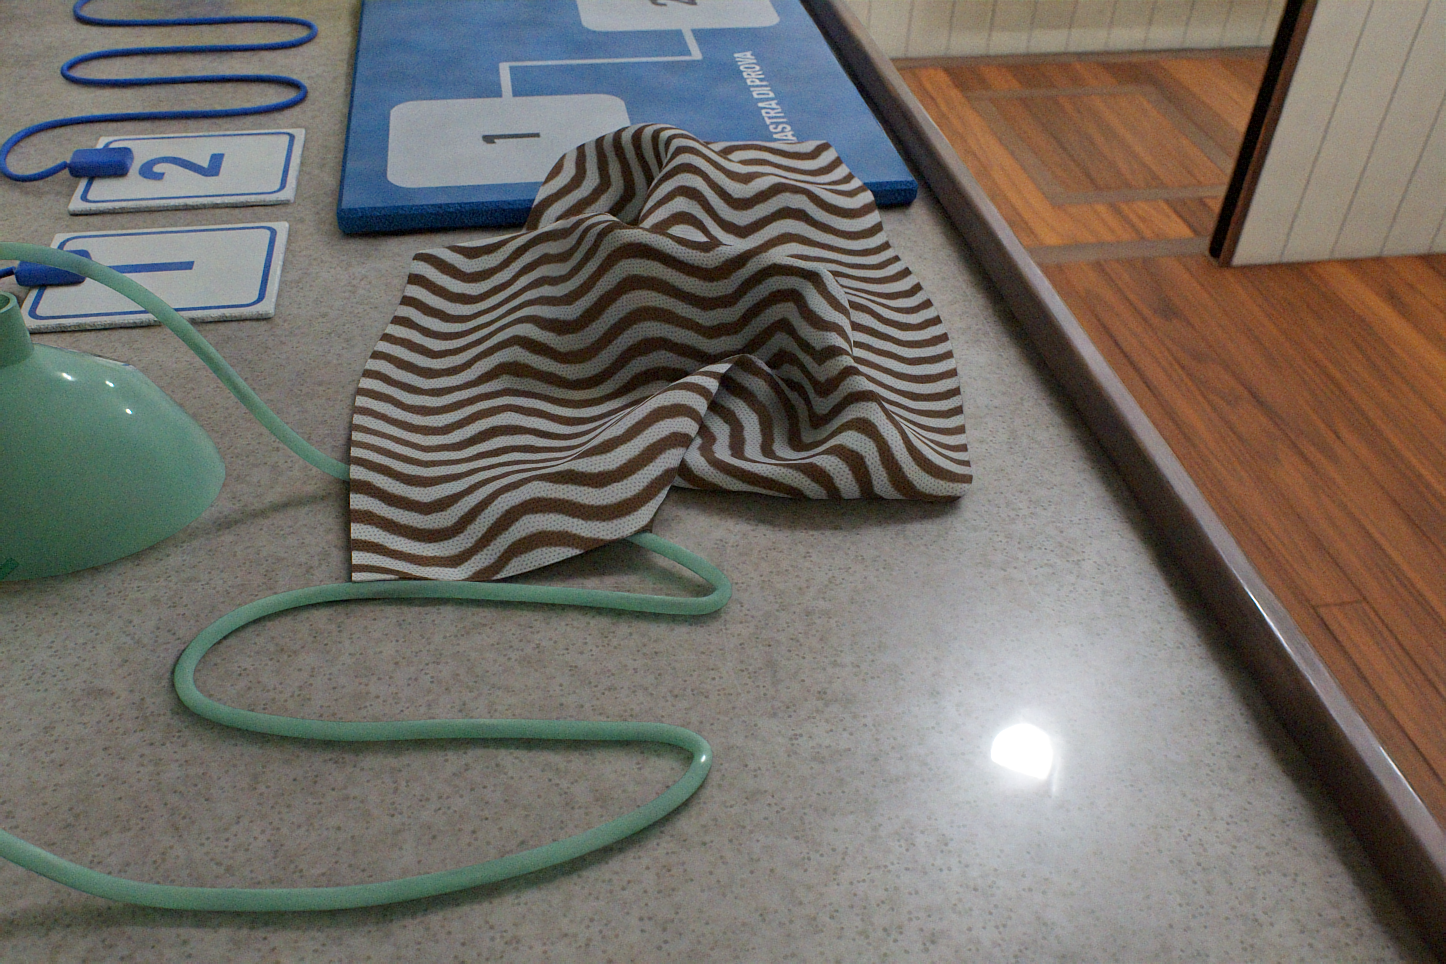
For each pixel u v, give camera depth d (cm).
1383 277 244.6
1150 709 40.8
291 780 37.5
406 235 62.8
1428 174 240.1
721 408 51.8
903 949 33.9
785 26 83.3
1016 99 305.2
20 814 36.2
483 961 33.2
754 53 79.4
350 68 78.9
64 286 57.4
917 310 58.8
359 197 62.8
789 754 38.9
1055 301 55.9
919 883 35.5
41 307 56.0
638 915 34.4
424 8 83.5
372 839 36.0
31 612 42.3
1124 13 326.3
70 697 39.6
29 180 65.0
